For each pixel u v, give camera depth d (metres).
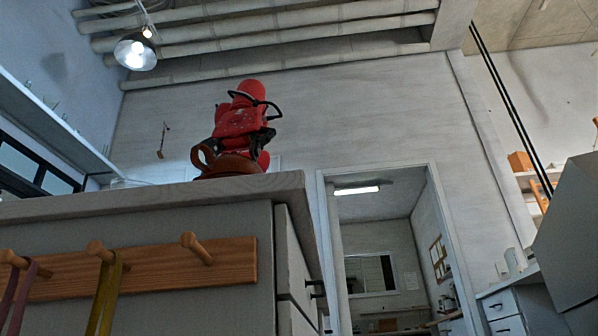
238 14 3.620
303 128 3.355
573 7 3.778
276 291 0.469
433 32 3.431
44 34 2.745
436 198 2.879
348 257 5.877
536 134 3.679
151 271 0.438
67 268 0.452
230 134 0.703
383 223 6.014
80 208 0.490
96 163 2.934
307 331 0.631
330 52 3.823
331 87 3.573
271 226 0.469
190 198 0.480
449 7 3.188
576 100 3.837
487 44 4.180
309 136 3.302
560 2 3.713
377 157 3.115
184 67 3.950
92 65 3.328
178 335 0.413
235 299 0.427
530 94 3.941
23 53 2.520
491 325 2.308
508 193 2.809
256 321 0.412
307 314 0.673
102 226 0.495
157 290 0.431
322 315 1.518
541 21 3.923
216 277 0.426
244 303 0.423
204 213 0.488
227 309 0.422
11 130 2.354
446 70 3.529
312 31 3.390
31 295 0.439
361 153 3.152
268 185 0.477
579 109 3.776
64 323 0.433
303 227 0.603
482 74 4.155
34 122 2.416
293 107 3.495
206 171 0.604
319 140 3.268
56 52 2.860
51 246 0.488
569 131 3.655
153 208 0.495
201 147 0.607
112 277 0.396
